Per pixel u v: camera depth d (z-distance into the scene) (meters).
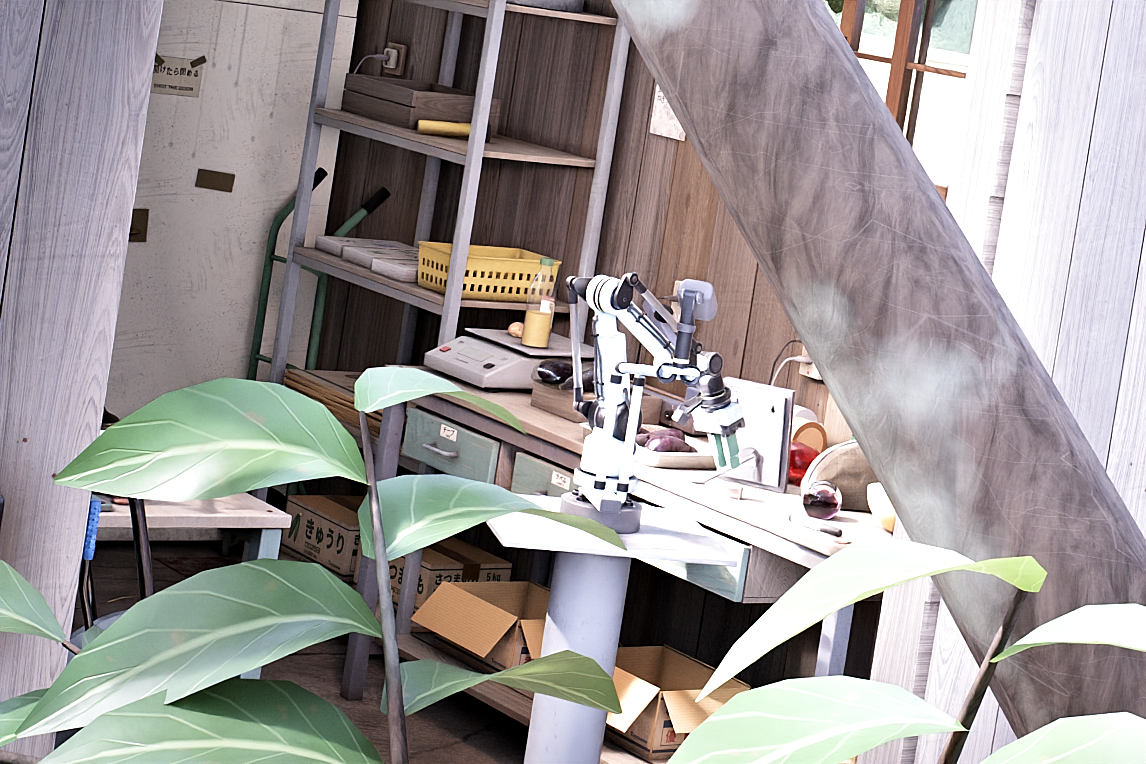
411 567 7.130
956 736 0.879
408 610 7.141
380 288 7.356
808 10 1.324
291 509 7.756
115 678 1.127
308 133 7.703
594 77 7.465
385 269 7.381
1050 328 4.698
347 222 7.903
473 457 6.624
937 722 0.866
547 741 5.635
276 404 1.181
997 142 4.681
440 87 7.839
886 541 0.827
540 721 5.646
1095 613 0.863
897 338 1.300
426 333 7.971
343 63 8.318
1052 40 4.615
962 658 4.674
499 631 6.699
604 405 5.639
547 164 7.595
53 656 3.680
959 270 1.316
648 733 6.281
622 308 5.590
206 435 1.165
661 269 7.163
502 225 7.736
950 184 4.758
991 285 1.338
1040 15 4.592
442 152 7.190
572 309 5.608
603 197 7.339
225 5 8.063
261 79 8.162
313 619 1.137
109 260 3.655
